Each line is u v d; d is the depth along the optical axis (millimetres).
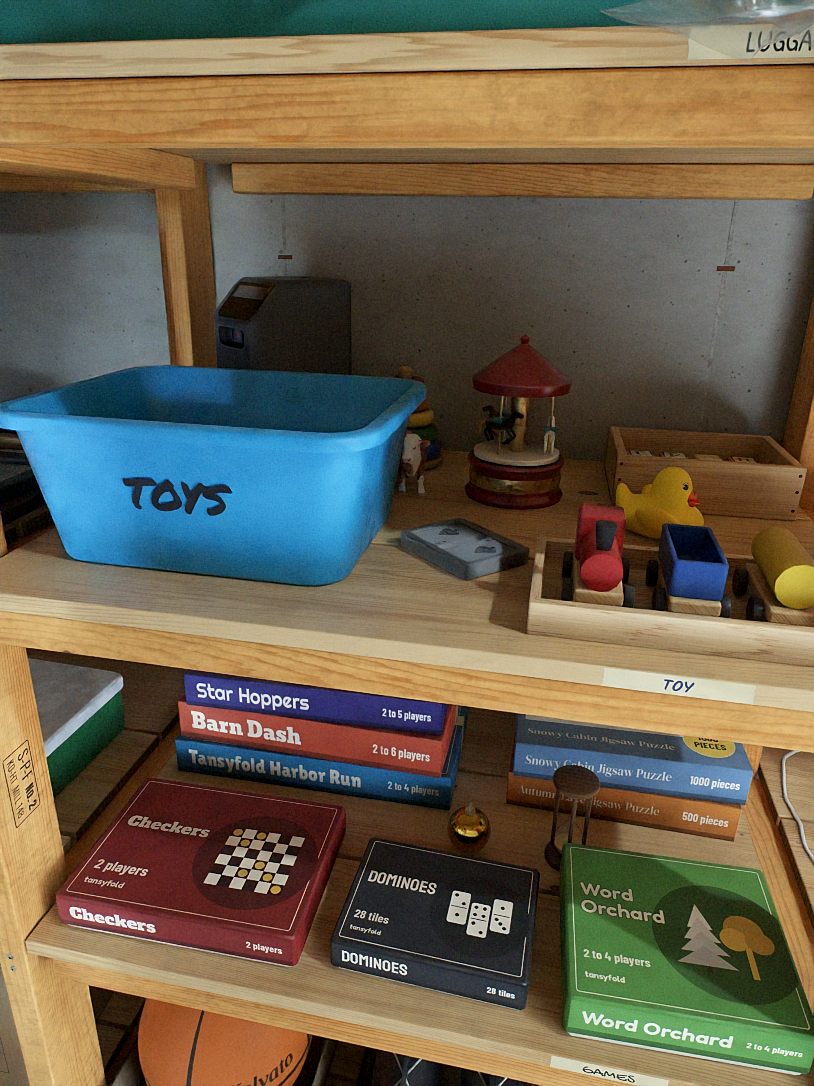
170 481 664
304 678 641
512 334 1087
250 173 1040
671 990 734
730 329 1026
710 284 1012
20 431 674
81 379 1252
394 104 472
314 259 1106
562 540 733
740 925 806
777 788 1102
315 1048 1155
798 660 578
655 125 448
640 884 855
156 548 704
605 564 610
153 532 695
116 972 832
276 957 804
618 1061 728
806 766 1150
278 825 944
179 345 1096
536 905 847
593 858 890
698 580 603
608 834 1009
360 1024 774
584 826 956
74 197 1146
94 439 658
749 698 559
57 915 871
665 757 987
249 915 817
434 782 1031
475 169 982
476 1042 749
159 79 496
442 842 989
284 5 526
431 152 882
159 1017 988
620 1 490
